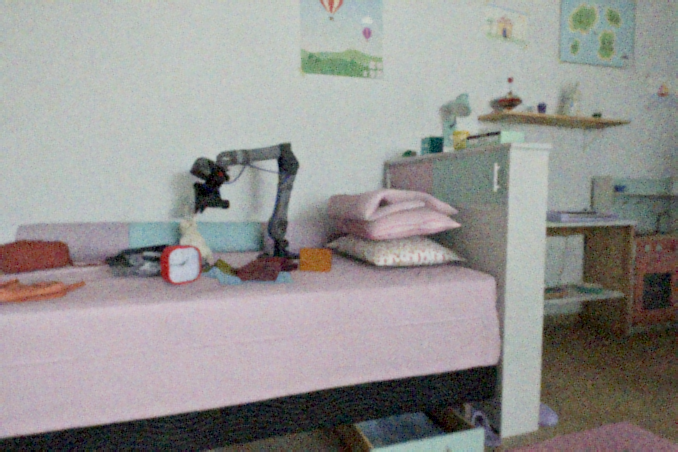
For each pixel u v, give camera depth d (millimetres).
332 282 1380
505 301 1516
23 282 1352
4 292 1091
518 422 1568
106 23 1934
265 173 2204
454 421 1508
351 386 1352
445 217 1651
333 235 2122
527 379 1569
